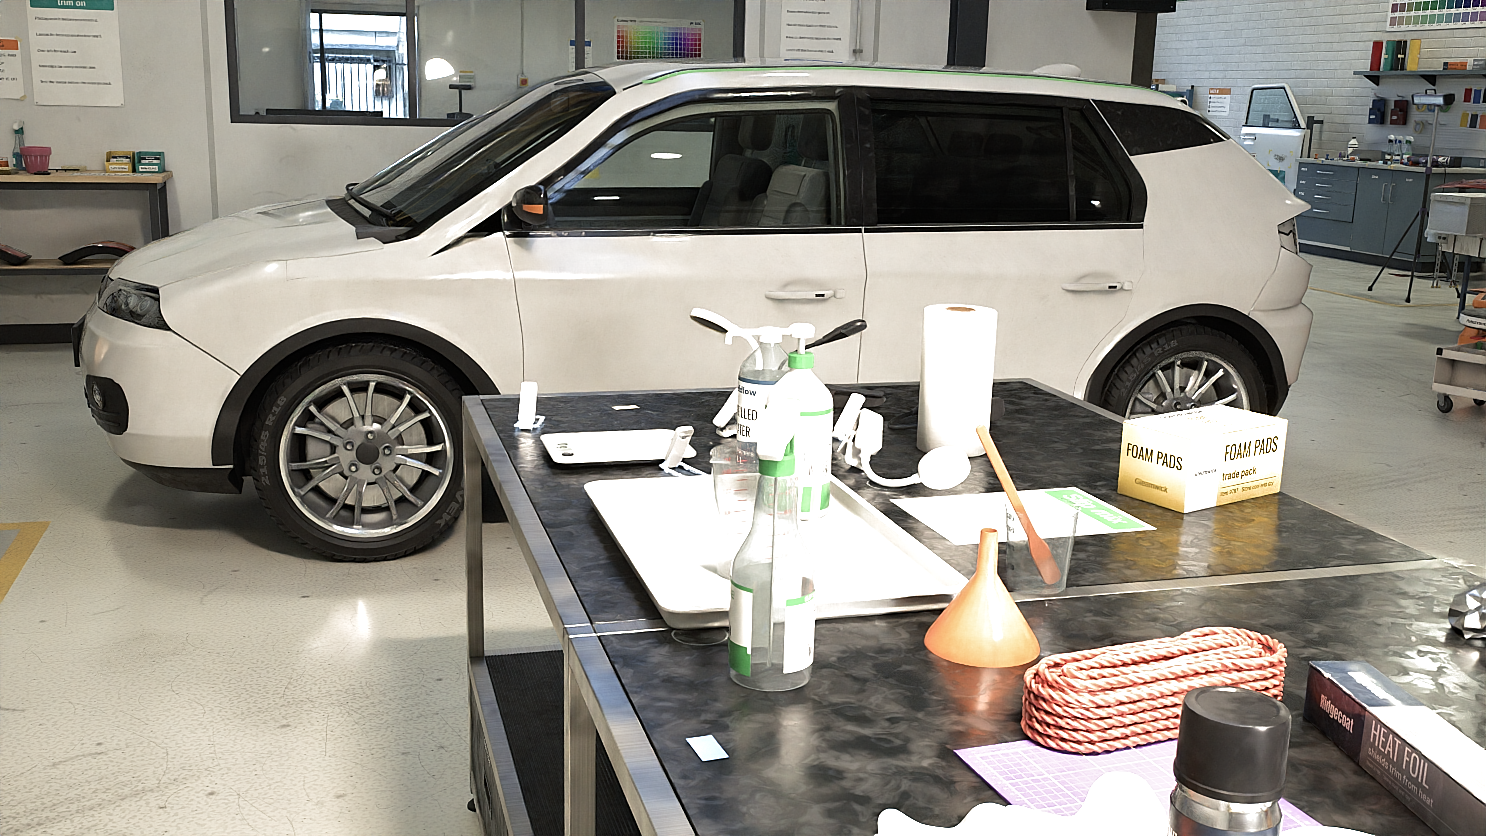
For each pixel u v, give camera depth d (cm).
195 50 736.9
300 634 363.8
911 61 844.7
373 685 334.2
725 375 437.0
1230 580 171.1
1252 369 486.4
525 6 1268.3
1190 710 82.5
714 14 1316.1
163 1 727.7
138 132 738.1
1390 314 986.6
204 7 733.4
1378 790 119.3
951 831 110.0
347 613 379.0
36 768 289.9
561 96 478.8
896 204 612.7
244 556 422.1
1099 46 875.8
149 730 308.1
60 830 266.3
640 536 180.6
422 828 270.5
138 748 299.7
